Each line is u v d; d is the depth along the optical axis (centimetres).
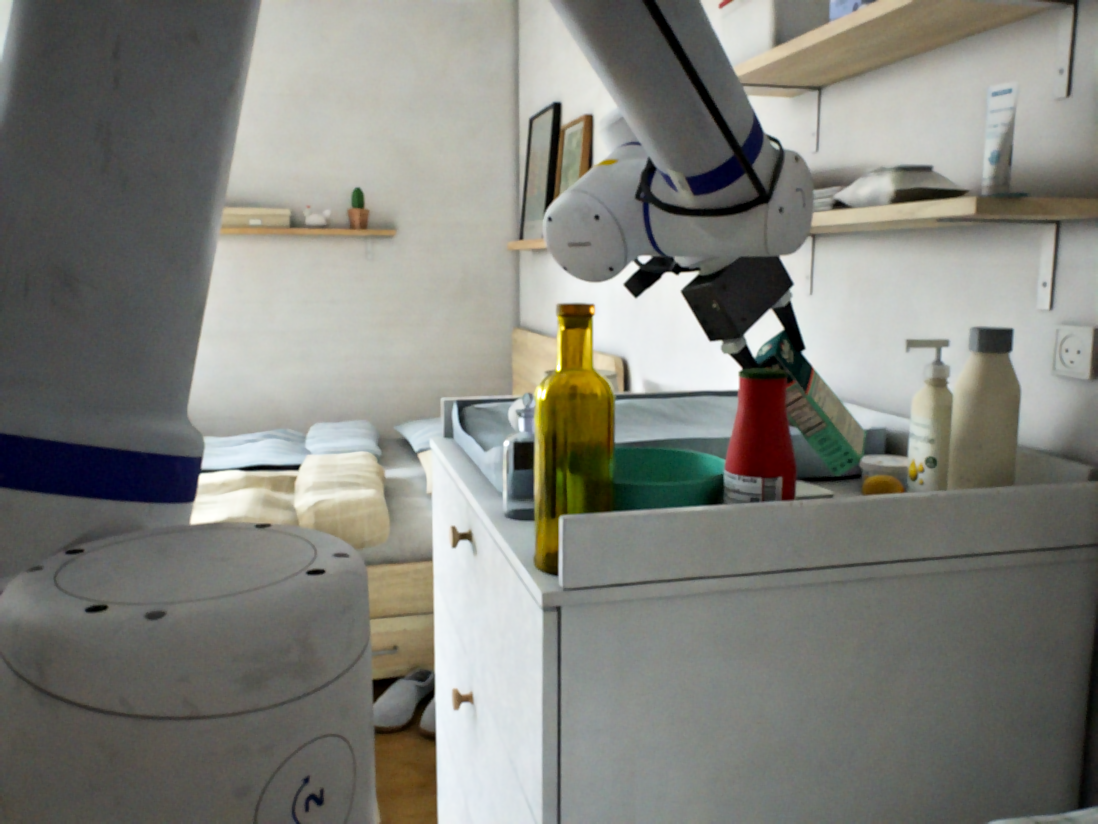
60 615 37.0
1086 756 118.4
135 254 51.6
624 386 287.1
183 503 55.1
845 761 108.4
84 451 49.2
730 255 94.0
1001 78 128.5
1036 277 123.6
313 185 396.3
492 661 125.4
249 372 401.2
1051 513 109.8
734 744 104.4
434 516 180.4
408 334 415.1
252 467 350.0
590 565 96.7
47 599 38.5
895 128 151.8
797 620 104.1
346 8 389.3
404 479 327.7
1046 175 121.3
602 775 101.0
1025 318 125.8
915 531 105.6
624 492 106.6
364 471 301.6
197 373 396.2
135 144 51.3
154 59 51.7
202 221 55.2
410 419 420.8
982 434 112.5
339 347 408.7
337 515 264.3
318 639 39.7
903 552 105.6
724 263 110.4
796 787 107.3
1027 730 114.1
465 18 401.3
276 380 404.4
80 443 49.1
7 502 47.8
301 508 264.5
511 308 424.5
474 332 422.0
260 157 389.7
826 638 105.3
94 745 36.4
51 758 37.1
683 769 103.3
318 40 388.5
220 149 55.9
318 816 40.5
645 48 71.8
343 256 403.5
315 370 407.7
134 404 52.1
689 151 80.8
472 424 169.3
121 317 51.3
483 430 167.0
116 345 51.2
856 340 164.8
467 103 406.6
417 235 409.7
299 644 38.8
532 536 115.6
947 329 141.2
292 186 394.4
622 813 102.3
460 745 157.5
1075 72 116.2
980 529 107.7
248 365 400.7
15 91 51.0
